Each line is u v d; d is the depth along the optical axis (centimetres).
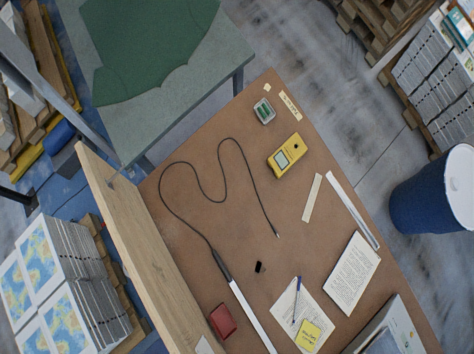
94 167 63.8
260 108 106.8
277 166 100.9
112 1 131.0
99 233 176.0
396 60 197.4
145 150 115.9
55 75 187.7
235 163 104.4
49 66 189.7
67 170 185.6
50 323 113.7
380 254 97.0
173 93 119.3
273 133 106.6
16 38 79.7
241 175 103.5
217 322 92.8
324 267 96.5
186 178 103.4
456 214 118.3
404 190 167.7
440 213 128.2
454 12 131.7
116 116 117.6
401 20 163.5
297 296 93.7
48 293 116.7
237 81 141.0
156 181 103.3
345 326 92.1
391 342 79.4
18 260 122.1
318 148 105.3
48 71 188.8
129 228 67.2
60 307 115.4
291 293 94.8
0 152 175.9
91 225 173.6
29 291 118.9
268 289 95.3
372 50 199.7
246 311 92.9
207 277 96.3
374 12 183.8
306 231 99.2
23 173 191.7
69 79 202.7
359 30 202.5
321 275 96.0
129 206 78.2
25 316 116.2
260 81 111.1
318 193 101.9
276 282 95.8
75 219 188.0
